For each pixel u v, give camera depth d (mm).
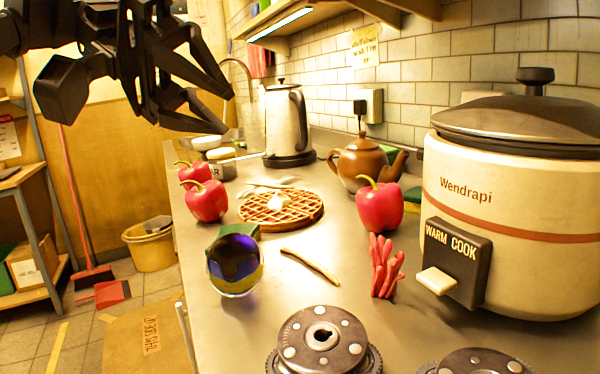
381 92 817
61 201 2051
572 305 251
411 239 476
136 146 2183
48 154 1947
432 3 585
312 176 827
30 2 227
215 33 2213
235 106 2402
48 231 2056
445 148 304
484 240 274
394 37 739
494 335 286
